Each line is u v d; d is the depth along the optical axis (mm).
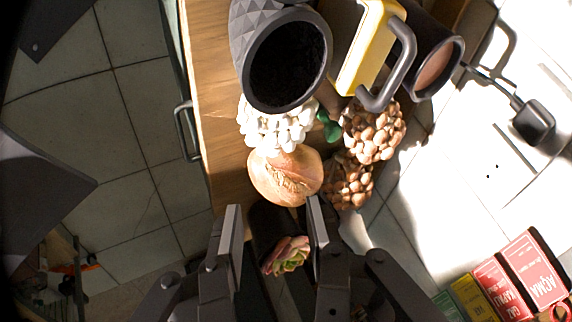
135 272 2219
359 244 576
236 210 148
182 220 2059
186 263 2552
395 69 232
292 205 450
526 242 346
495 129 354
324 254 119
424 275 592
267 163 403
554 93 274
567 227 311
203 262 117
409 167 560
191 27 259
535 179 342
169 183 1721
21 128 1002
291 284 1687
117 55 1058
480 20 360
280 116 293
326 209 152
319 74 253
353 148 465
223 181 449
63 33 880
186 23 254
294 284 1690
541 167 306
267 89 262
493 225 417
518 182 338
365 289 116
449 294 494
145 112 1303
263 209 532
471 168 400
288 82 270
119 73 1111
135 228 1843
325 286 100
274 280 2056
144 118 1322
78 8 858
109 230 1720
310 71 260
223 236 132
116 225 1724
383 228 689
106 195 1515
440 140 476
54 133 1112
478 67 382
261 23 194
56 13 823
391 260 114
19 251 387
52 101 1021
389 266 112
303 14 200
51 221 390
